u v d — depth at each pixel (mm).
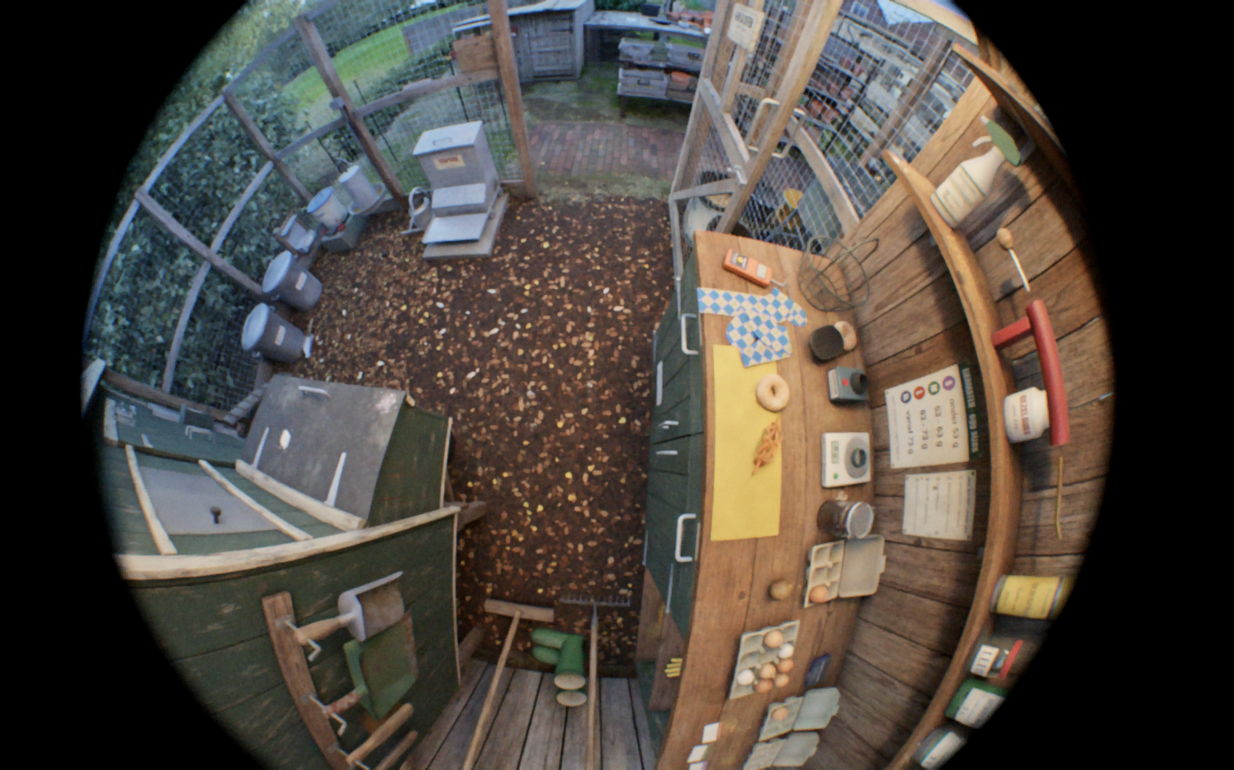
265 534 288
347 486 548
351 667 273
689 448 764
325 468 562
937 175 293
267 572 212
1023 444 151
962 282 228
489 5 567
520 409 1497
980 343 204
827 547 497
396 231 1840
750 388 628
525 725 657
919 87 458
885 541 476
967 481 279
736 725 381
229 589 124
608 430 1470
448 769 315
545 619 1116
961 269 233
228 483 351
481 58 880
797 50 298
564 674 897
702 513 569
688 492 720
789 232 1883
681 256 1612
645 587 1169
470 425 1464
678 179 1608
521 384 1534
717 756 339
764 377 616
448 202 1596
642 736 626
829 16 161
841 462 560
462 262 1743
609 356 1581
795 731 341
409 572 632
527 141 1445
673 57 1694
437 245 1717
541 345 1590
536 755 491
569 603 1225
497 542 1310
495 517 1348
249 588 163
